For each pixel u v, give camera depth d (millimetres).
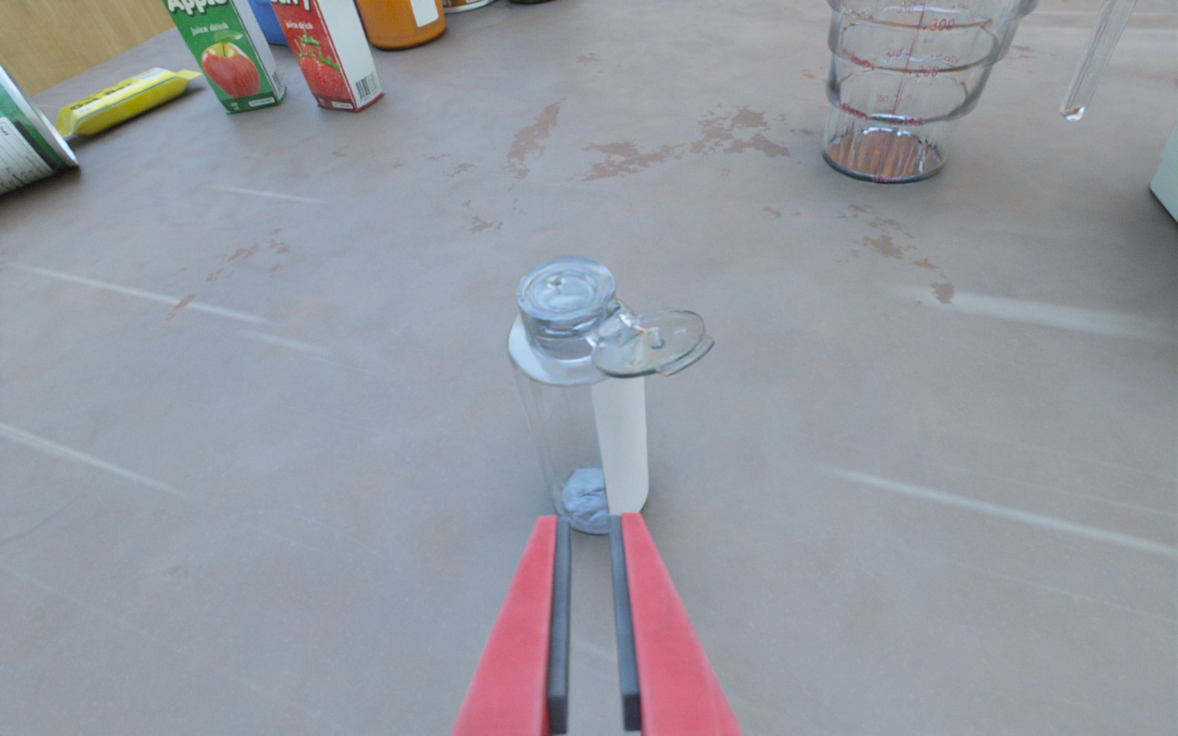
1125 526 187
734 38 476
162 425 257
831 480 208
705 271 289
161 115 487
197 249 347
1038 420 216
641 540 86
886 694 163
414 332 280
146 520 225
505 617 71
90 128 460
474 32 544
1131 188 299
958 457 209
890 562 187
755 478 211
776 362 246
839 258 286
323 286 311
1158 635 166
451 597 193
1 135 381
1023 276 265
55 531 226
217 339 291
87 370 285
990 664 165
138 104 481
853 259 284
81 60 712
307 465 235
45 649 195
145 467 242
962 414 220
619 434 162
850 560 189
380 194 368
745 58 448
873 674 167
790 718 162
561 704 64
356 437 242
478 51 512
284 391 263
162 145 448
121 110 473
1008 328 246
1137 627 168
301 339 285
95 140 466
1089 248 273
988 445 211
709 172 348
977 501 197
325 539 212
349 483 227
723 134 376
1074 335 240
